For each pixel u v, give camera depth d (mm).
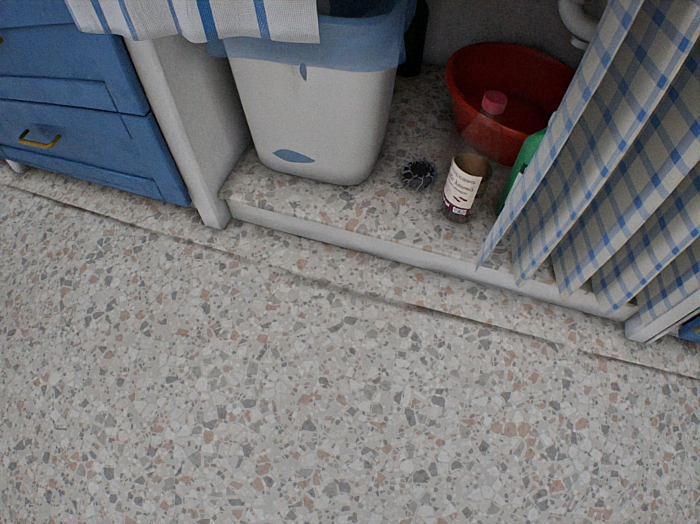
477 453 593
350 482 569
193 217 818
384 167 769
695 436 587
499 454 592
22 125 649
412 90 902
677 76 325
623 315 689
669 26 251
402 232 692
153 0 269
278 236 797
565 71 804
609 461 576
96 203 835
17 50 467
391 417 624
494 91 507
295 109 595
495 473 576
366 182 748
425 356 679
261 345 681
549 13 761
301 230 775
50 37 434
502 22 819
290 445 596
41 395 603
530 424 616
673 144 344
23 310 688
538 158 429
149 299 717
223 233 798
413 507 550
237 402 627
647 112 302
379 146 750
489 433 610
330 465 582
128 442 578
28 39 443
